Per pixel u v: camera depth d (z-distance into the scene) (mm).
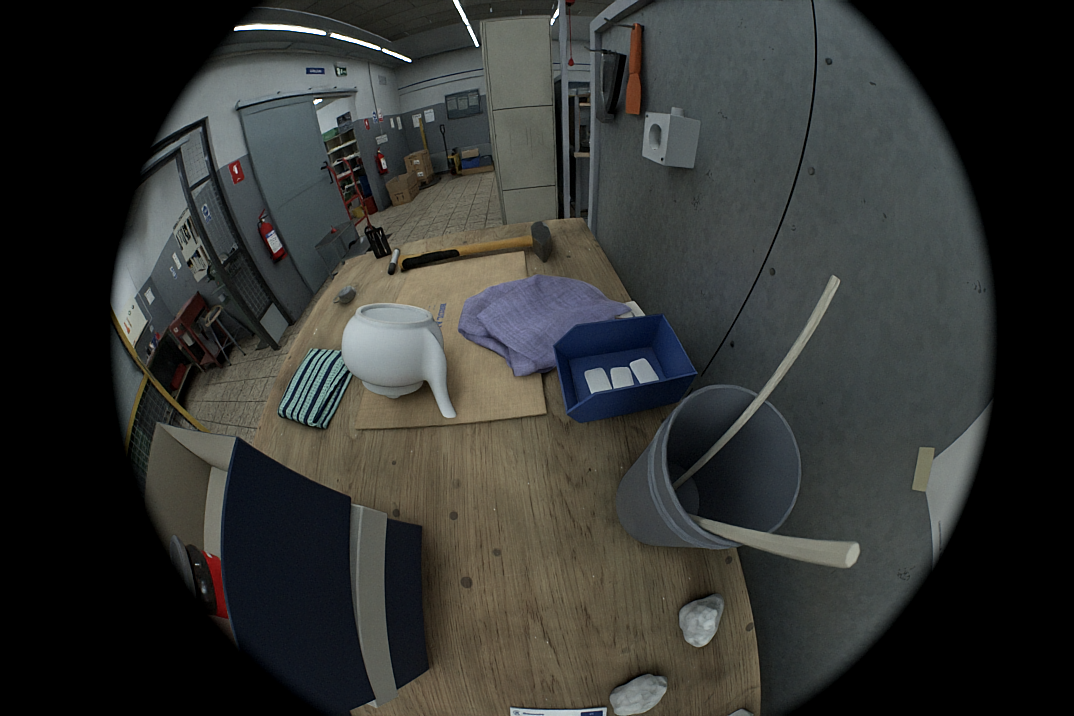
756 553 202
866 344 105
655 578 191
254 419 1102
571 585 195
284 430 295
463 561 210
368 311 305
